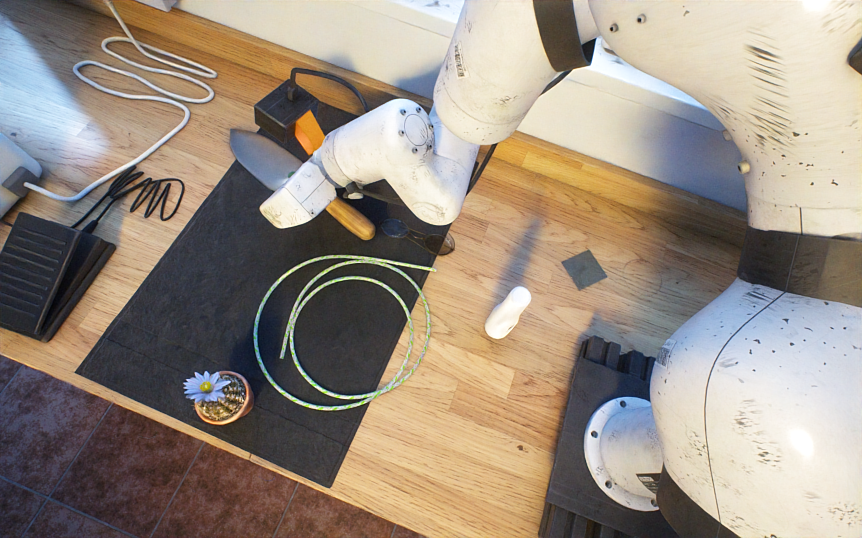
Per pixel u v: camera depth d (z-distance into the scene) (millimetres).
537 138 669
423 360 578
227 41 710
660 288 653
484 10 267
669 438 221
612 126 604
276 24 665
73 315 561
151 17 726
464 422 552
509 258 650
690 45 163
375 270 621
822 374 160
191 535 1224
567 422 518
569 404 527
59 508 1221
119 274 587
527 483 531
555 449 549
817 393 158
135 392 529
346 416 540
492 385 574
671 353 205
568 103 598
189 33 727
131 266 593
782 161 177
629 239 682
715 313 201
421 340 589
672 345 207
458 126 362
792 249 188
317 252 624
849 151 157
